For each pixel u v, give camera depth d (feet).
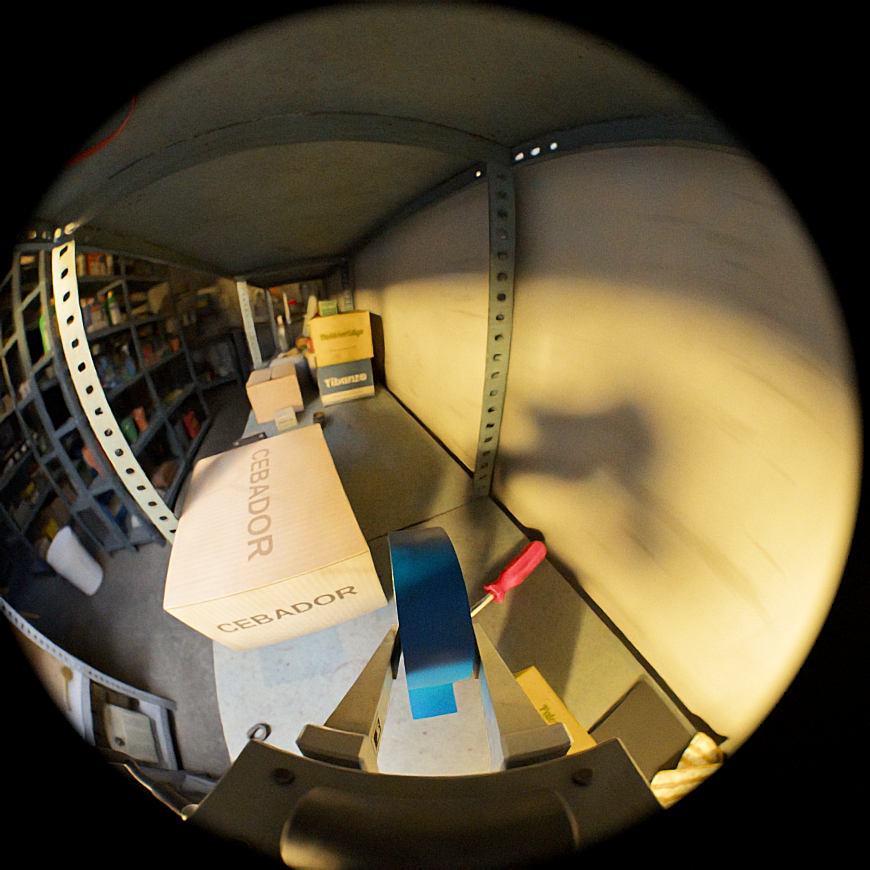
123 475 0.537
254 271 2.615
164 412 4.487
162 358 4.501
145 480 0.594
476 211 0.910
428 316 1.678
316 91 0.193
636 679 0.474
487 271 1.026
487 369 0.995
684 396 0.452
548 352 0.887
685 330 0.395
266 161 0.467
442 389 1.803
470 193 0.881
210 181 0.437
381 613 0.909
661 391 0.518
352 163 0.645
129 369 3.222
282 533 0.725
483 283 1.082
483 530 1.251
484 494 1.444
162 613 2.171
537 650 0.715
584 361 0.750
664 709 0.289
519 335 0.999
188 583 0.523
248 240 1.356
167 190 0.336
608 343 0.642
